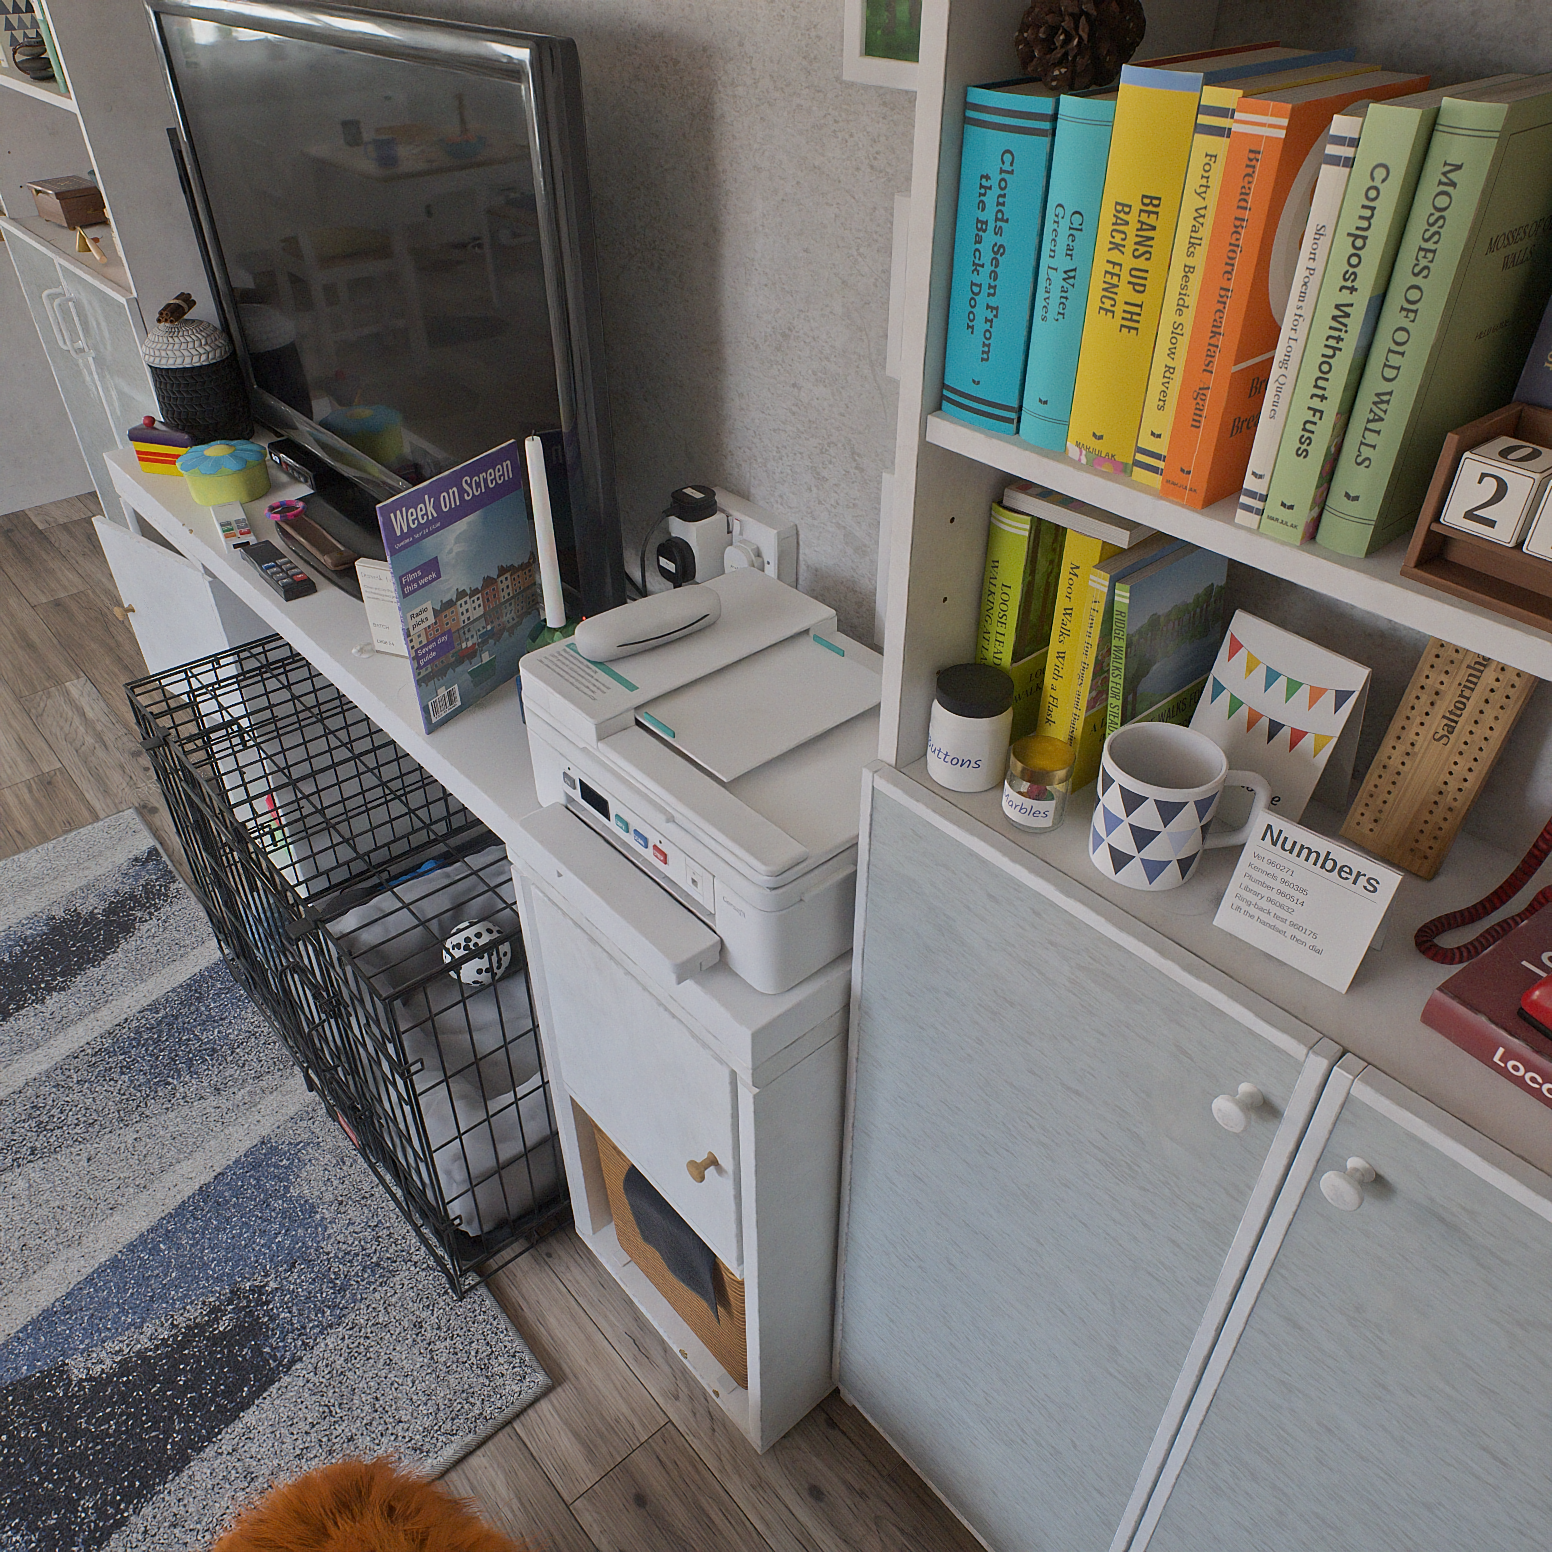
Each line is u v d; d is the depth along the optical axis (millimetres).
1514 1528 761
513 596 1458
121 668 3086
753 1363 1406
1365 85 595
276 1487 1157
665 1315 1659
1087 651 863
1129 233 640
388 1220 1809
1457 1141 675
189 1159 1897
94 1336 1669
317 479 1933
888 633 899
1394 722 846
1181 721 936
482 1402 1594
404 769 2311
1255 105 561
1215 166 594
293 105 1494
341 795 2212
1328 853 760
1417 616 595
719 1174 1248
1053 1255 1039
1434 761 831
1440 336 558
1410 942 806
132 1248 1775
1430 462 622
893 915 1015
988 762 920
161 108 1929
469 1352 1648
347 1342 1660
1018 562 881
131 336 2087
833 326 1214
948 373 775
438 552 1328
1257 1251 836
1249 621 869
